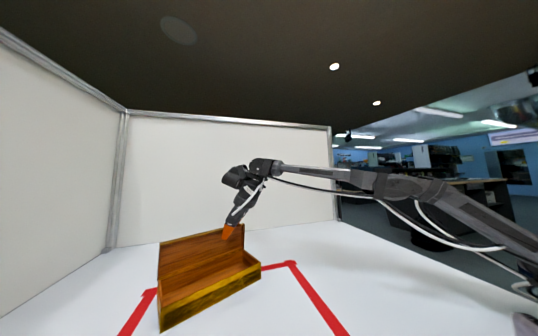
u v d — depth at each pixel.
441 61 1.395
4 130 0.280
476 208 0.249
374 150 8.711
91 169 0.462
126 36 1.087
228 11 0.932
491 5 0.925
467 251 1.498
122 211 0.559
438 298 0.303
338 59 1.347
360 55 1.305
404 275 0.371
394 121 3.639
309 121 2.980
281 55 1.289
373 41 1.167
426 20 1.010
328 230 0.665
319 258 0.451
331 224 0.740
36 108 0.327
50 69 0.345
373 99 2.112
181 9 0.916
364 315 0.270
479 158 5.305
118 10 0.915
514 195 4.560
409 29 1.073
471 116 3.391
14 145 0.293
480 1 0.902
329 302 0.298
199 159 0.660
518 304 0.287
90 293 0.332
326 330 0.246
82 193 0.433
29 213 0.317
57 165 0.369
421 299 0.302
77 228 0.420
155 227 0.581
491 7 0.936
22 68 0.304
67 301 0.312
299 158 0.802
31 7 0.890
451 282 0.346
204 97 1.973
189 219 0.617
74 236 0.412
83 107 0.434
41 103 0.335
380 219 2.534
